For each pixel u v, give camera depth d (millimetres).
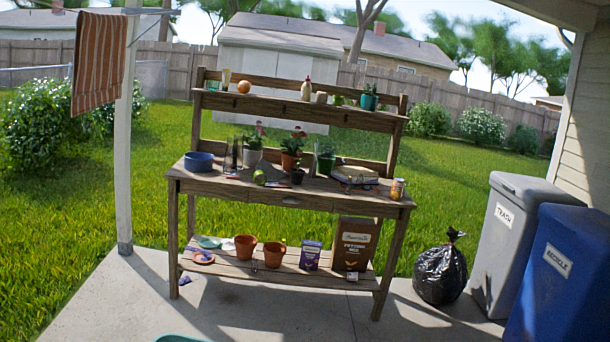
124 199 2364
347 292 2500
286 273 2208
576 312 1384
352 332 2069
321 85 2276
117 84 1398
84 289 1978
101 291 2011
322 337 1999
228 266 2185
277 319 2116
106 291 2026
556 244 1605
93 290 1995
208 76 2245
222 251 2349
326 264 2378
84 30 1045
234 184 1891
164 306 2037
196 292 2245
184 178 1877
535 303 1703
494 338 2013
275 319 2114
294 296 2380
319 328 2080
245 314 2117
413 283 2549
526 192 1962
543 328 1584
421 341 2008
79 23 1049
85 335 1605
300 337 1979
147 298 2071
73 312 1745
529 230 1955
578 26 2058
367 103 2190
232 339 1876
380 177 2397
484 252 2432
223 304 2177
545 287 1640
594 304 1360
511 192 2113
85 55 1094
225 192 1941
